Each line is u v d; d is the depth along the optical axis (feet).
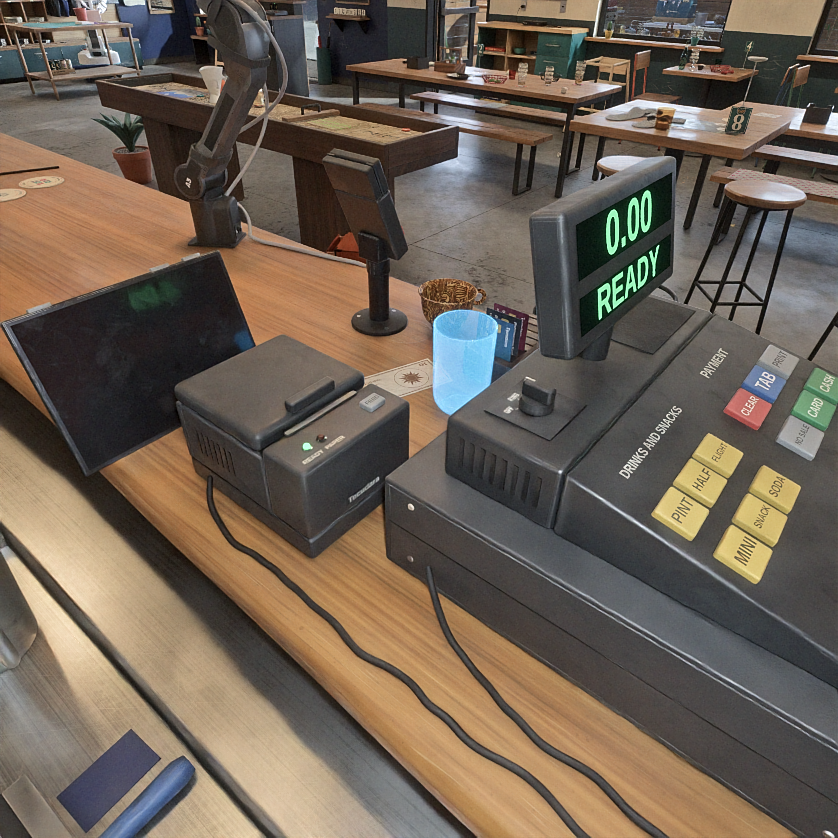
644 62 20.441
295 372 2.001
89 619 2.352
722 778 1.358
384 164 9.677
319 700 2.108
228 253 3.825
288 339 2.175
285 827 1.798
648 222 1.660
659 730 1.420
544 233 1.358
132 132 15.715
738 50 19.735
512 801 1.347
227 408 1.834
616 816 1.327
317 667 1.647
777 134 7.614
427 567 1.733
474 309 3.267
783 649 1.230
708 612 1.310
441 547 1.650
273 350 2.111
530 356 1.808
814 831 1.253
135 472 2.185
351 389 1.989
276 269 3.641
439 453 1.754
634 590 1.381
